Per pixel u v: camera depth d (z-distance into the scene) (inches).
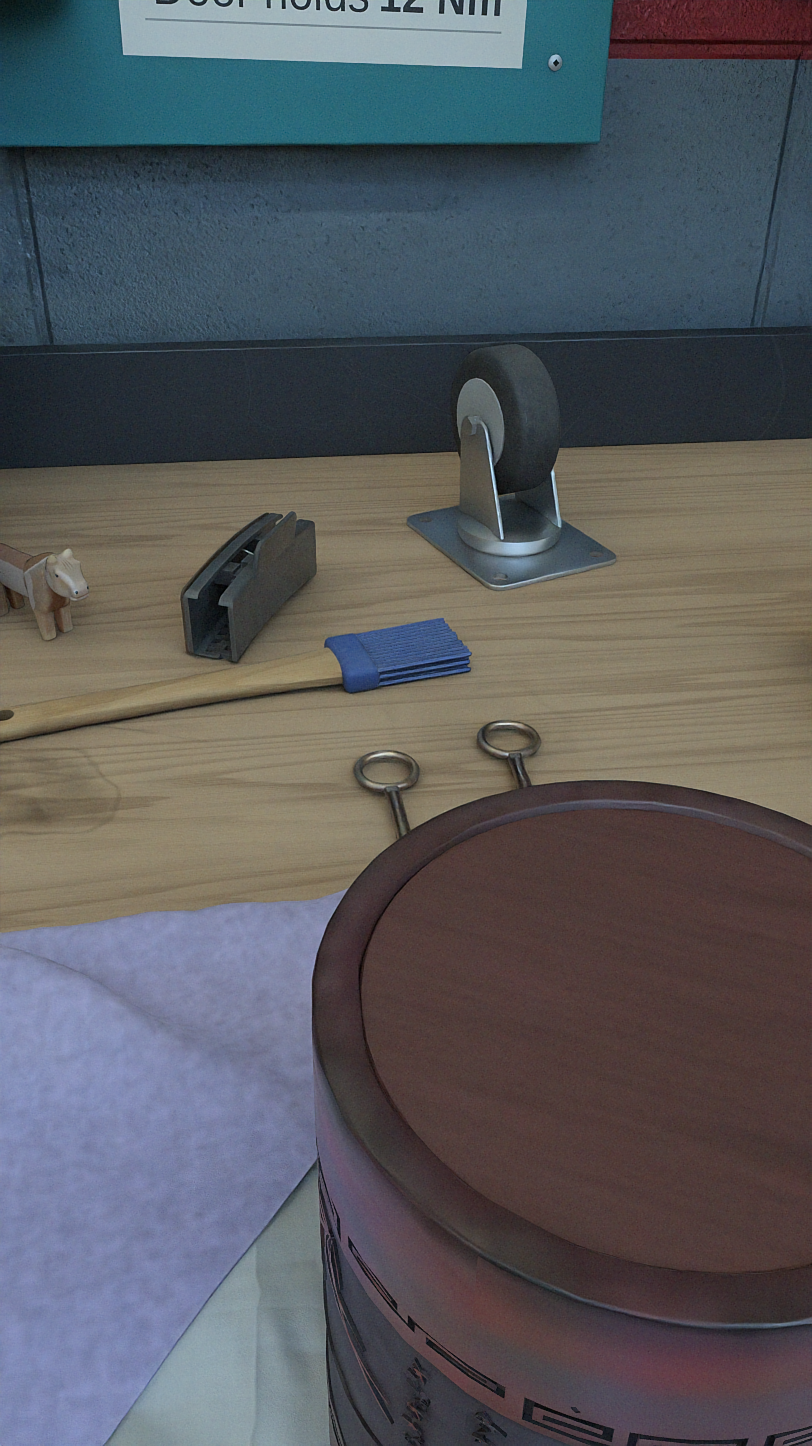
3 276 26.52
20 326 27.16
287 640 21.30
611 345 28.49
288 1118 12.18
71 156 25.37
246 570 20.55
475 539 24.14
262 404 28.10
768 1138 6.28
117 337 27.60
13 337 27.28
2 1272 10.86
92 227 26.21
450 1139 6.25
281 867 16.02
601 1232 5.81
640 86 26.17
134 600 22.53
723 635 21.67
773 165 27.51
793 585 23.44
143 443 28.23
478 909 7.76
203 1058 12.54
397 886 7.92
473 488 24.27
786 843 8.37
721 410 29.84
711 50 25.96
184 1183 11.70
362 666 19.71
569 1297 5.48
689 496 27.25
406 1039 6.82
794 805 17.34
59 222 26.06
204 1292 10.67
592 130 25.45
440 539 24.78
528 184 26.98
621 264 28.29
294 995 13.86
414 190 26.71
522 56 24.43
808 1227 5.85
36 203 25.78
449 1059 6.70
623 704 19.63
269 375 27.74
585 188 27.21
